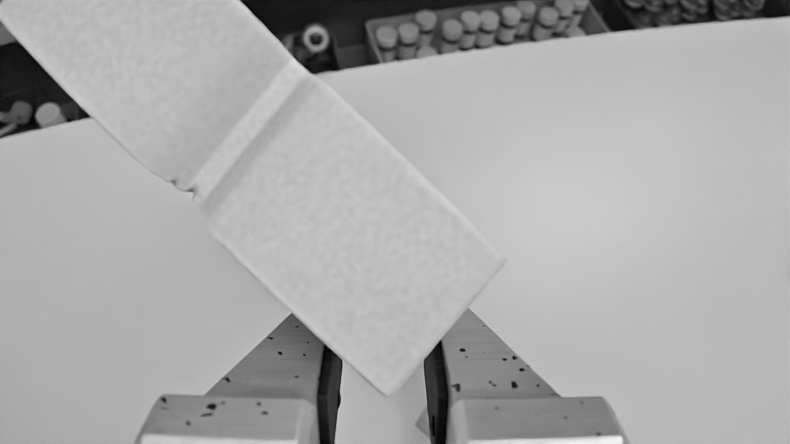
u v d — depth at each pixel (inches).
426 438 16.57
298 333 4.37
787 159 22.50
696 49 25.09
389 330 3.63
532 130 22.07
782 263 20.10
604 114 22.74
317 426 3.82
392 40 31.01
